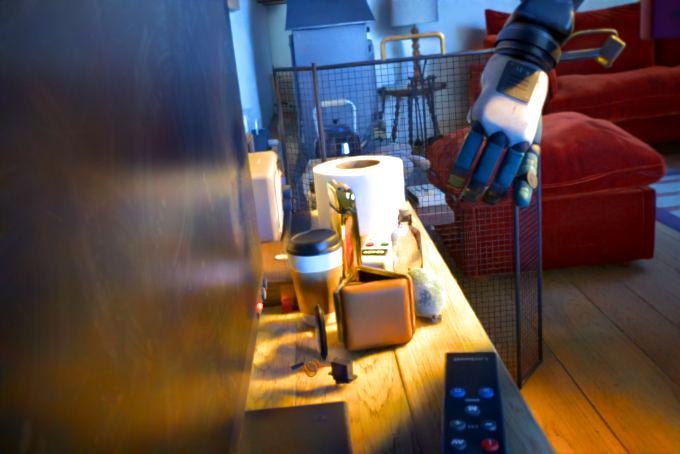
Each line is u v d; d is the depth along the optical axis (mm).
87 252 221
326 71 2961
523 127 648
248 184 719
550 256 2200
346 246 855
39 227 186
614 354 1726
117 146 265
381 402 637
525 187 653
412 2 4194
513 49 675
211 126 508
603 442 1388
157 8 364
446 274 934
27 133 184
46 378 180
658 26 436
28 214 180
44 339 182
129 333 256
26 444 165
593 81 3704
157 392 286
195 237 402
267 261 947
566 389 1591
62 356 192
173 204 353
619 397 1538
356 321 724
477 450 514
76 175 218
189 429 337
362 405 635
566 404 1532
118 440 231
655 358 1688
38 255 183
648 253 2211
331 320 809
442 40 1370
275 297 878
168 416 299
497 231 2169
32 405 171
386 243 996
